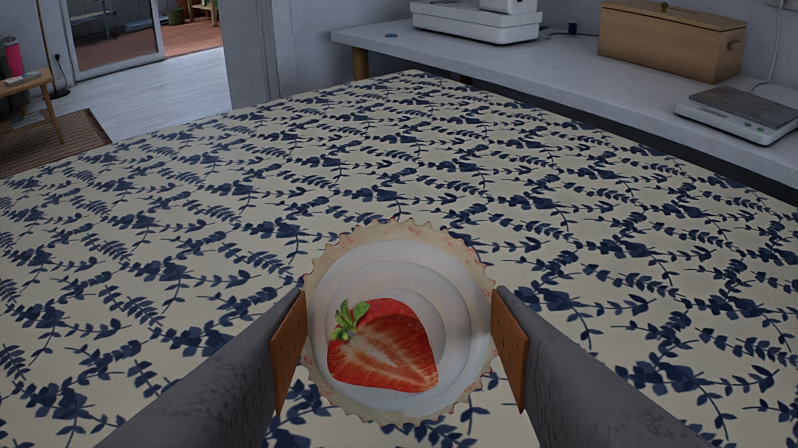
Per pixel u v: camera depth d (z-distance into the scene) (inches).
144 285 20.05
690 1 47.88
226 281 20.23
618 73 43.00
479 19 51.60
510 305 5.88
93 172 29.88
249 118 36.58
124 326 17.93
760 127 29.84
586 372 3.94
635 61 46.03
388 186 26.77
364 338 5.55
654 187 26.11
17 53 111.61
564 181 26.83
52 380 15.49
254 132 34.10
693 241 21.68
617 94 37.69
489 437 13.83
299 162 29.66
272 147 31.73
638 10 43.84
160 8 294.39
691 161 54.26
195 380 3.84
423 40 54.31
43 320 18.11
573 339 16.96
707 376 15.06
